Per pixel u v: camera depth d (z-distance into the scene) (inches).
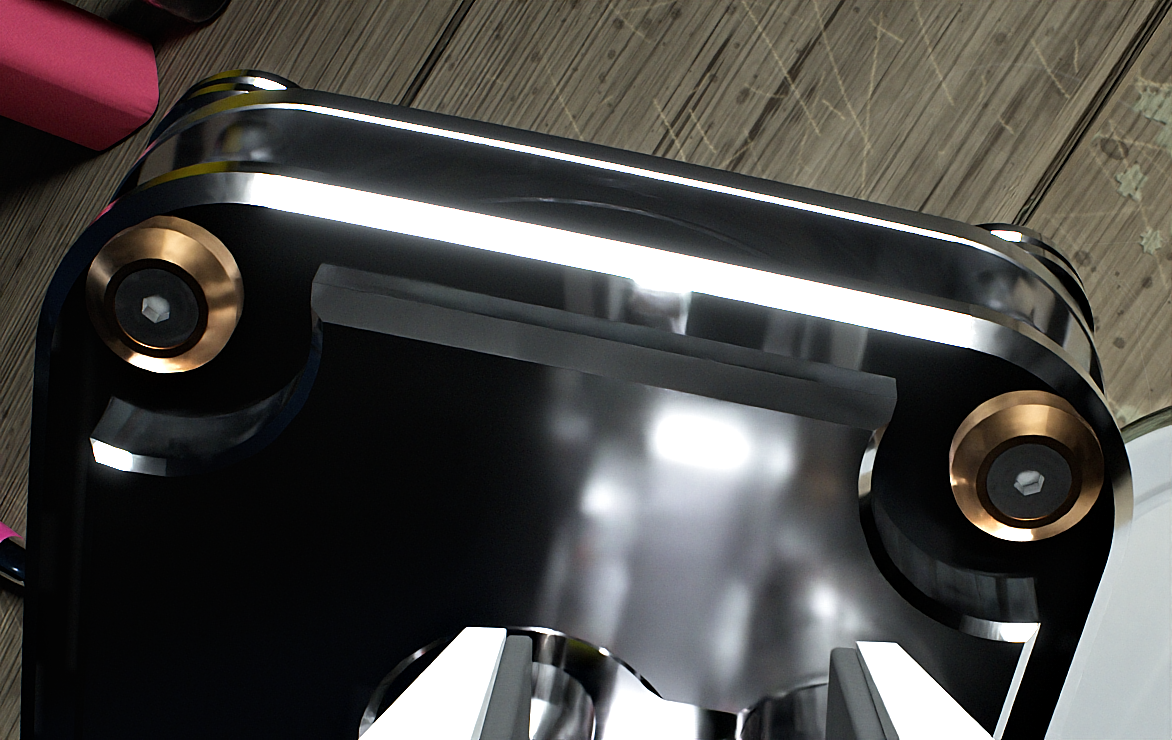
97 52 19.81
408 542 7.59
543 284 7.29
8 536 20.38
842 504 7.49
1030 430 7.44
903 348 7.40
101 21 20.06
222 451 7.46
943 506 7.73
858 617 7.73
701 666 7.85
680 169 8.02
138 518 7.55
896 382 7.47
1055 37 15.81
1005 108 15.95
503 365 7.22
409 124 7.83
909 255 8.08
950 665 7.84
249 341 7.41
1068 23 15.77
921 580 7.80
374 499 7.50
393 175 7.93
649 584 7.67
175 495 7.50
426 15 18.93
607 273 7.27
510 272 7.27
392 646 7.83
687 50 17.46
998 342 7.42
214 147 7.87
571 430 7.35
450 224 7.22
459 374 7.24
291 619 7.77
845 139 16.61
